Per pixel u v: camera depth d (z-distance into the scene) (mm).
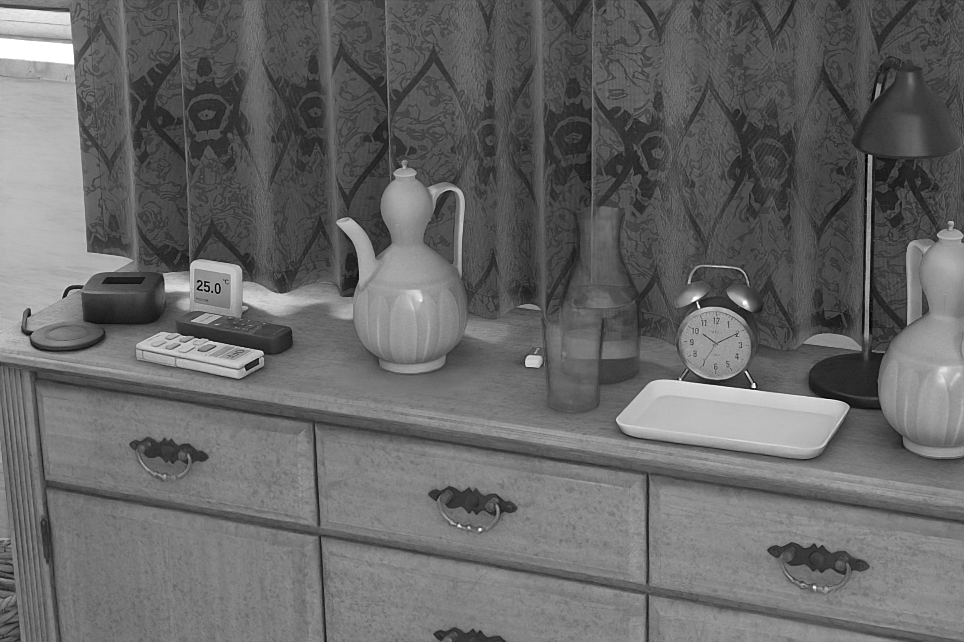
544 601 2629
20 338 2871
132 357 2795
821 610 2482
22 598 2980
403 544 2710
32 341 2839
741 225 2676
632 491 2533
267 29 2813
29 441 2889
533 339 2820
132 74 2922
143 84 2930
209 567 2825
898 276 2637
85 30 2998
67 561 2921
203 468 2778
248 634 2833
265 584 2796
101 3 2977
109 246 3094
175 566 2848
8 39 3254
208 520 2810
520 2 2734
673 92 2616
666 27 2610
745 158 2649
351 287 2904
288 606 2792
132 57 2915
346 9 2789
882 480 2387
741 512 2481
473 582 2662
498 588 2650
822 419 2537
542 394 2642
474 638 2682
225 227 2947
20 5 3330
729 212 2668
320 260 2959
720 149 2633
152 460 2808
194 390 2723
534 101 2768
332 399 2650
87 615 2937
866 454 2450
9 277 3305
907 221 2614
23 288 3300
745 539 2490
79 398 2828
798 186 2621
